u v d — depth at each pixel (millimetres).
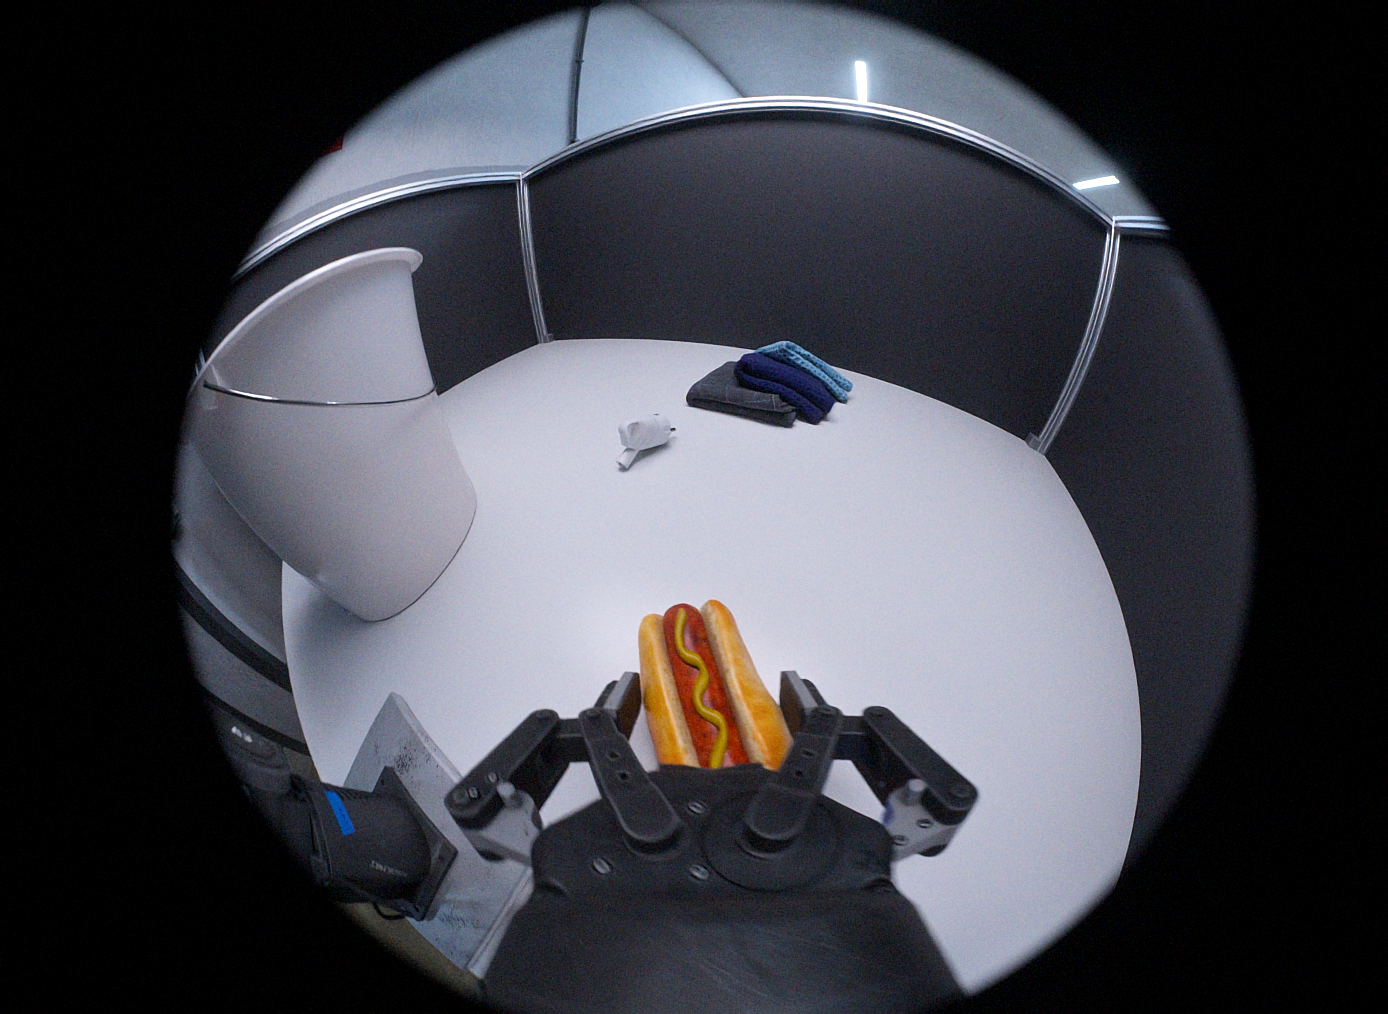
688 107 193
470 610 187
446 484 204
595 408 406
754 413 372
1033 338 307
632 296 617
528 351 728
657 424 302
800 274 461
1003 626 179
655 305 620
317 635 125
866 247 367
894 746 67
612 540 240
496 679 155
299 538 73
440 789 84
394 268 78
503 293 581
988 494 301
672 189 383
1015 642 167
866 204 300
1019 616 183
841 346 538
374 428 113
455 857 55
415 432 155
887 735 74
